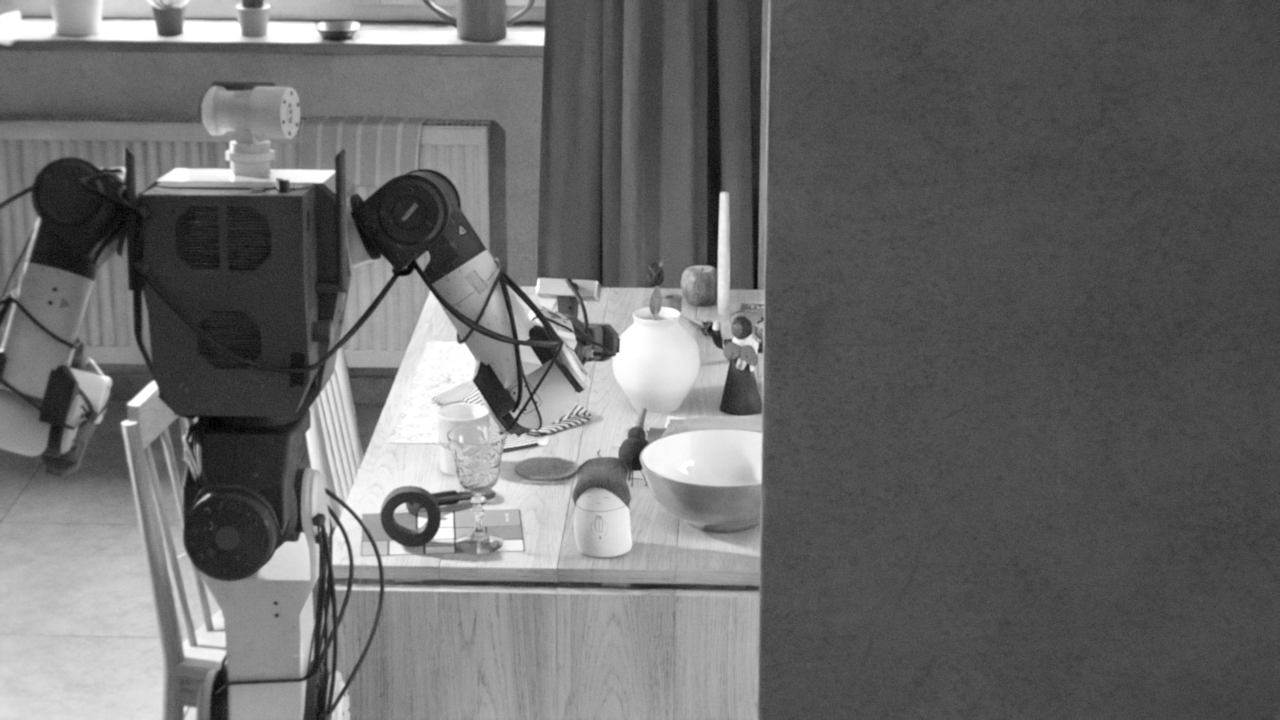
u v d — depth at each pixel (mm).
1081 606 1521
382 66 6687
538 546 4082
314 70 6696
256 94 3560
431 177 3560
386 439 4515
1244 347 1470
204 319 3445
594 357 4017
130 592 5818
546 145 6508
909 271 1463
